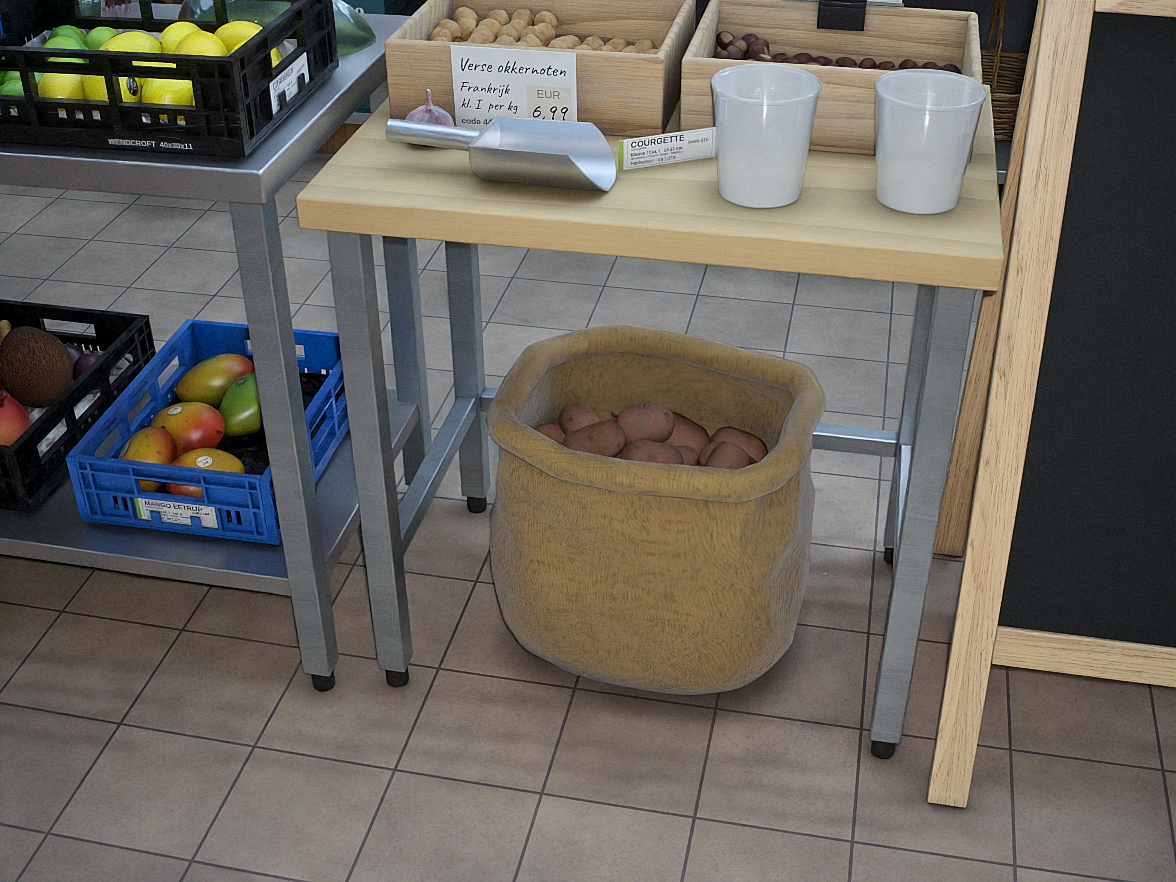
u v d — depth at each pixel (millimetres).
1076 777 1843
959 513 2155
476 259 2094
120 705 1968
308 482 1802
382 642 1945
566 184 1539
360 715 1951
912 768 1861
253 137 1536
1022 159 1537
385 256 2106
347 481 2068
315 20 1689
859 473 2423
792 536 1837
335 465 2103
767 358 1957
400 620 1921
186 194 1542
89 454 1961
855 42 1812
